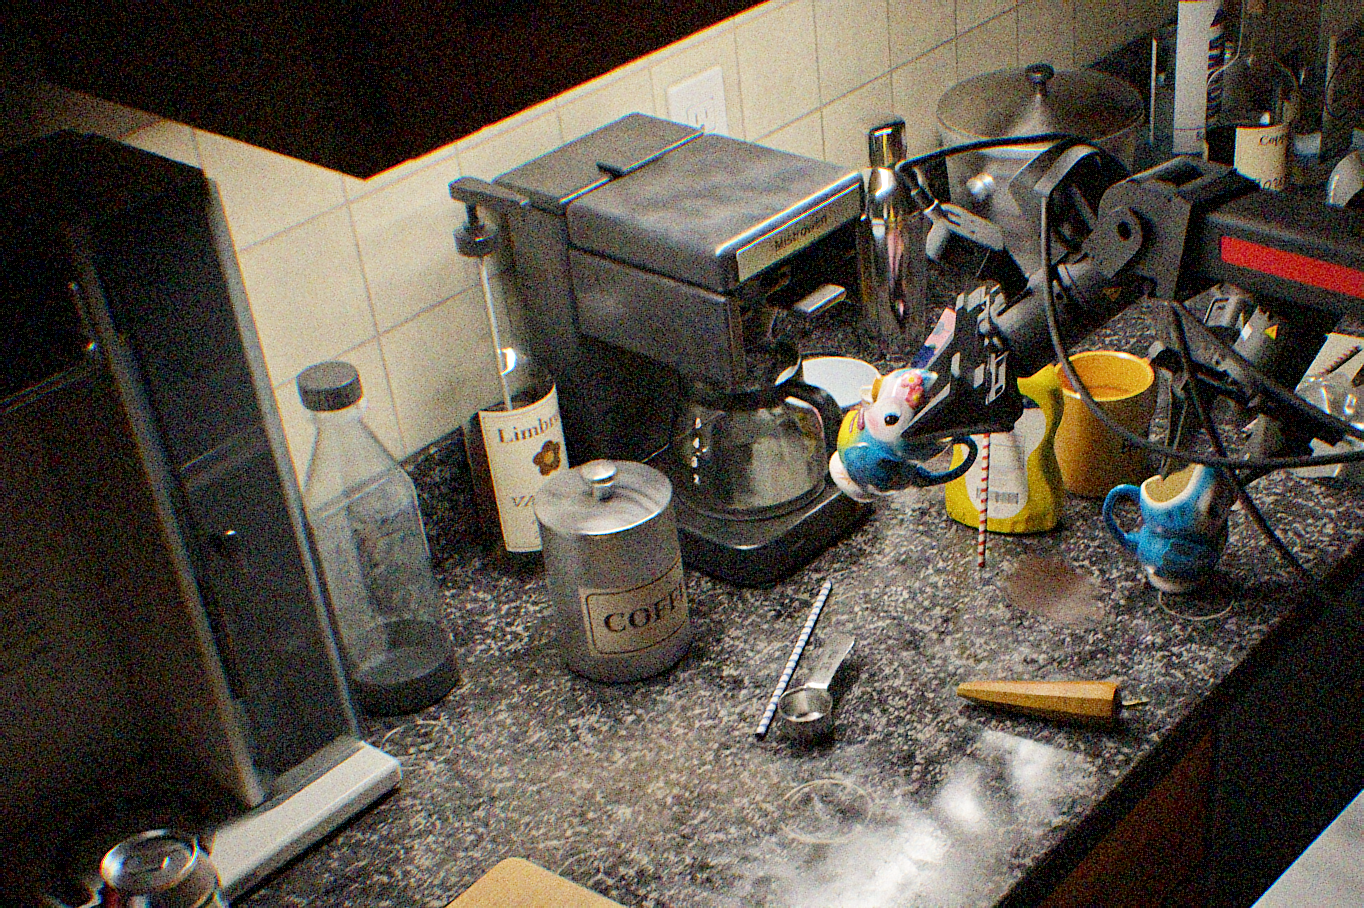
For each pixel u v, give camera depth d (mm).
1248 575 1560
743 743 1420
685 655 1510
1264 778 1670
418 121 1065
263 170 1372
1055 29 2107
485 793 1389
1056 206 1329
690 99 1685
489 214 1554
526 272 1538
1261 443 1513
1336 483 1662
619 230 1438
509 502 1560
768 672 1487
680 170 1501
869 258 1530
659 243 1419
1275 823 1732
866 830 1339
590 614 1446
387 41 1033
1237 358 1234
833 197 1465
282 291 1420
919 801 1360
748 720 1442
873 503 1664
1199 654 1480
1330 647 1689
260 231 1388
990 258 1332
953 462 1604
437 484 1592
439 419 1586
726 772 1395
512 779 1400
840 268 1536
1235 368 1468
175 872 1159
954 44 1971
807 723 1403
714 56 1698
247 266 1389
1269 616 1514
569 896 1277
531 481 1552
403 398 1548
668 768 1402
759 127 1777
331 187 1423
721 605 1561
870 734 1422
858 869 1308
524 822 1362
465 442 1601
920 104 1960
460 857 1336
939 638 1512
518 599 1581
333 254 1445
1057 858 1322
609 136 1561
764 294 1484
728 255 1392
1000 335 1364
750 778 1389
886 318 1848
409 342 1533
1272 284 1209
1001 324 1363
